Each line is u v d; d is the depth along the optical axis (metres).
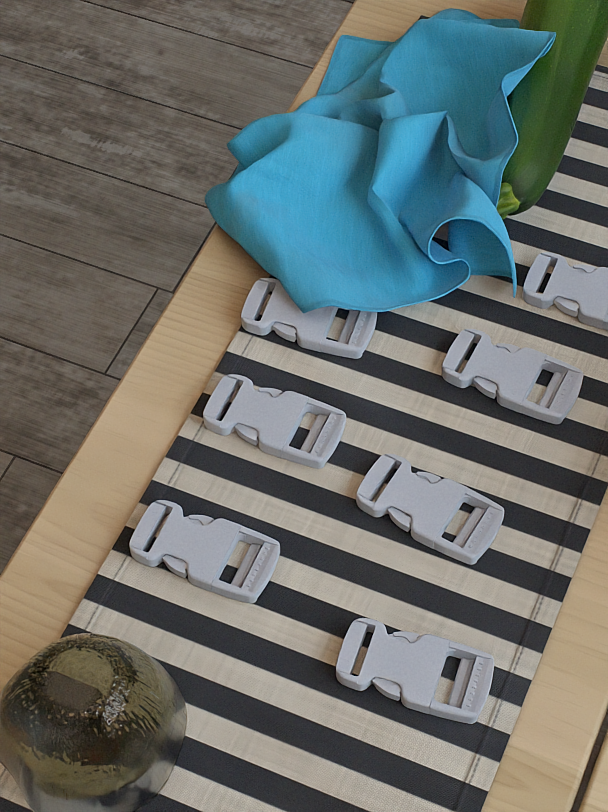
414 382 0.835
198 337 0.857
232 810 0.705
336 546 0.780
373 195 0.871
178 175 1.929
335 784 0.711
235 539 0.776
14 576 0.776
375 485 0.789
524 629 0.753
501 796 0.708
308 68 2.029
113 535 0.788
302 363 0.843
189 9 2.095
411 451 0.810
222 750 0.721
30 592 0.771
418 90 0.940
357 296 0.852
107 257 1.857
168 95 2.006
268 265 0.861
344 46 0.981
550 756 0.719
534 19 0.926
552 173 0.885
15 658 0.751
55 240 1.873
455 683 0.734
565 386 0.823
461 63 0.934
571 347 0.846
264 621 0.757
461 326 0.855
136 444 0.819
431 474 0.794
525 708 0.732
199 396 0.835
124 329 1.797
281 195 0.889
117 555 0.779
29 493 1.676
